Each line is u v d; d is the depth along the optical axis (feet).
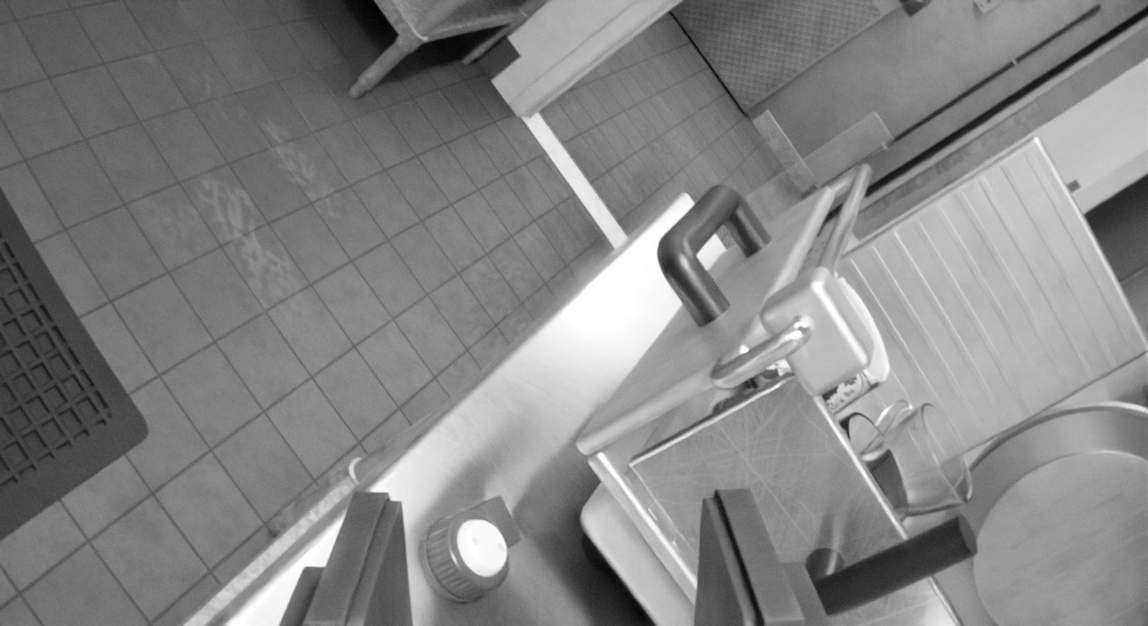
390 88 8.212
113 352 4.886
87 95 5.523
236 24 7.004
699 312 1.913
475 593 1.863
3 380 4.230
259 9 7.314
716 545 0.446
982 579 2.740
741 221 2.296
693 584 1.775
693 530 1.761
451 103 8.864
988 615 2.788
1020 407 2.530
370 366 6.415
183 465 4.911
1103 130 6.175
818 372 1.518
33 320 4.548
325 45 7.779
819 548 1.677
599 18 9.027
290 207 6.546
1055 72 14.278
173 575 4.532
